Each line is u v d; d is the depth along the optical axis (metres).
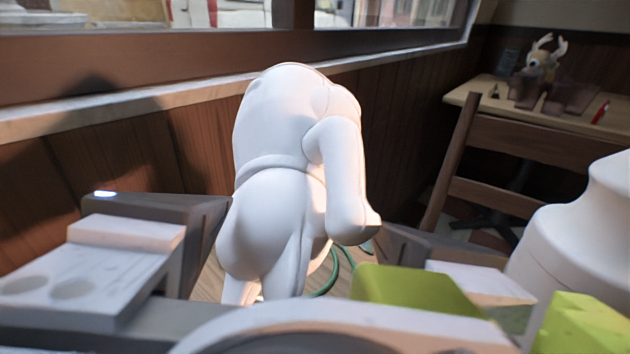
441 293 0.052
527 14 1.423
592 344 0.057
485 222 1.459
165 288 0.065
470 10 1.252
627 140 0.802
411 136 1.131
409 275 0.056
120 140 0.294
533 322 0.182
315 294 0.288
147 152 0.321
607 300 0.147
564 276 0.160
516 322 0.068
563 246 0.161
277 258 0.122
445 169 0.634
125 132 0.295
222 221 0.114
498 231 1.449
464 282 0.069
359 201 0.110
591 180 0.159
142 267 0.057
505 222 1.439
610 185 0.145
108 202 0.068
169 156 0.344
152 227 0.067
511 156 1.708
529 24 1.432
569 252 0.158
